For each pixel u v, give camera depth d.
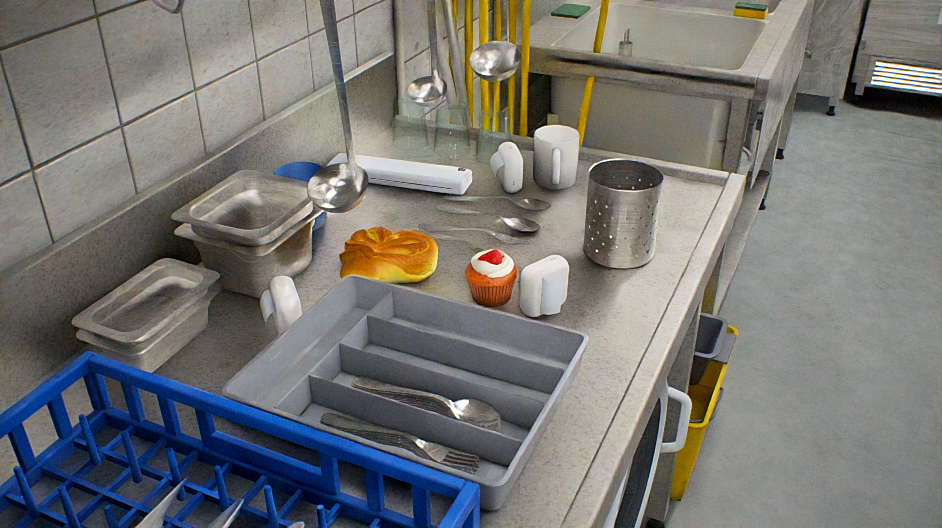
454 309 1.161
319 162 1.589
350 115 1.652
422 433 0.993
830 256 3.092
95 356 0.977
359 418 1.030
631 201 1.255
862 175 3.659
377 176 1.557
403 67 1.813
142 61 1.174
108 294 1.113
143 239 1.218
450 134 1.758
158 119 1.225
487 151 1.695
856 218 3.334
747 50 2.529
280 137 1.463
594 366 1.117
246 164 1.394
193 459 0.959
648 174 1.331
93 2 1.080
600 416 1.035
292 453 0.985
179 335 1.125
